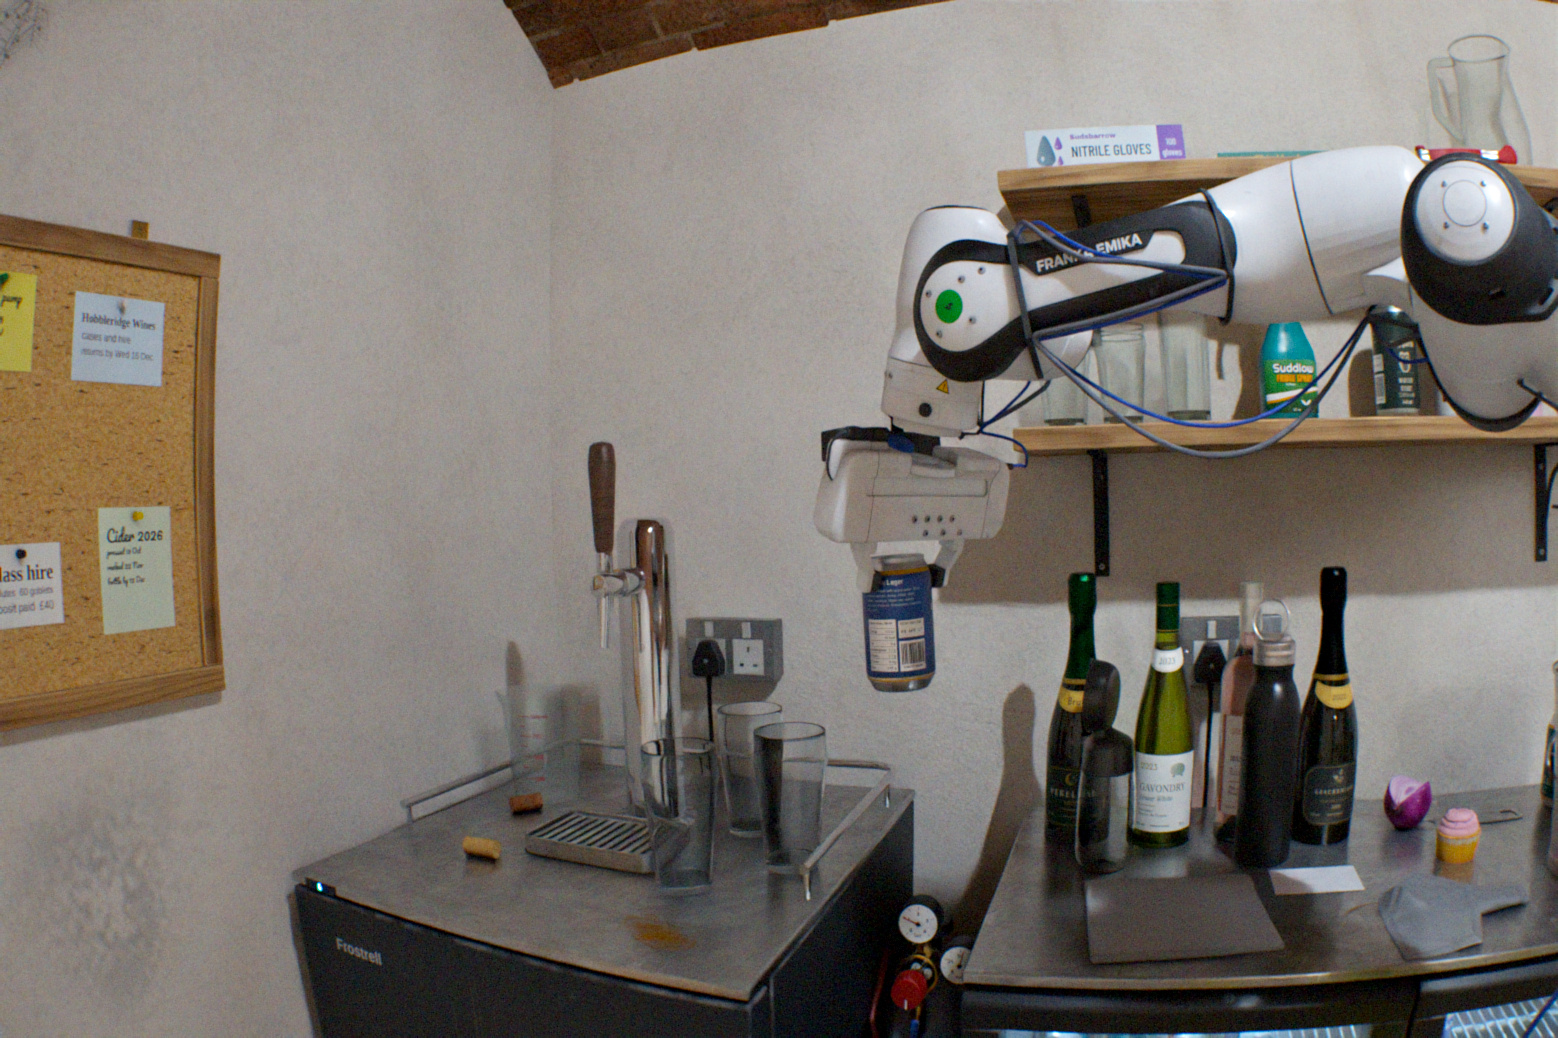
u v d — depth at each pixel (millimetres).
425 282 1337
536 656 1592
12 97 667
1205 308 623
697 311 1541
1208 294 607
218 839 944
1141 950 808
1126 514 1302
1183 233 596
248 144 1000
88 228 788
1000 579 1372
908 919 1066
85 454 788
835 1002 1002
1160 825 1070
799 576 1486
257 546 1039
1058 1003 793
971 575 1388
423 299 1334
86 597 785
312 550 1127
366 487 1225
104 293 802
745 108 1503
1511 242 403
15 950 651
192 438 928
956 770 1399
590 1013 838
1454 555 1111
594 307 1612
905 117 1406
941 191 1389
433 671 1343
